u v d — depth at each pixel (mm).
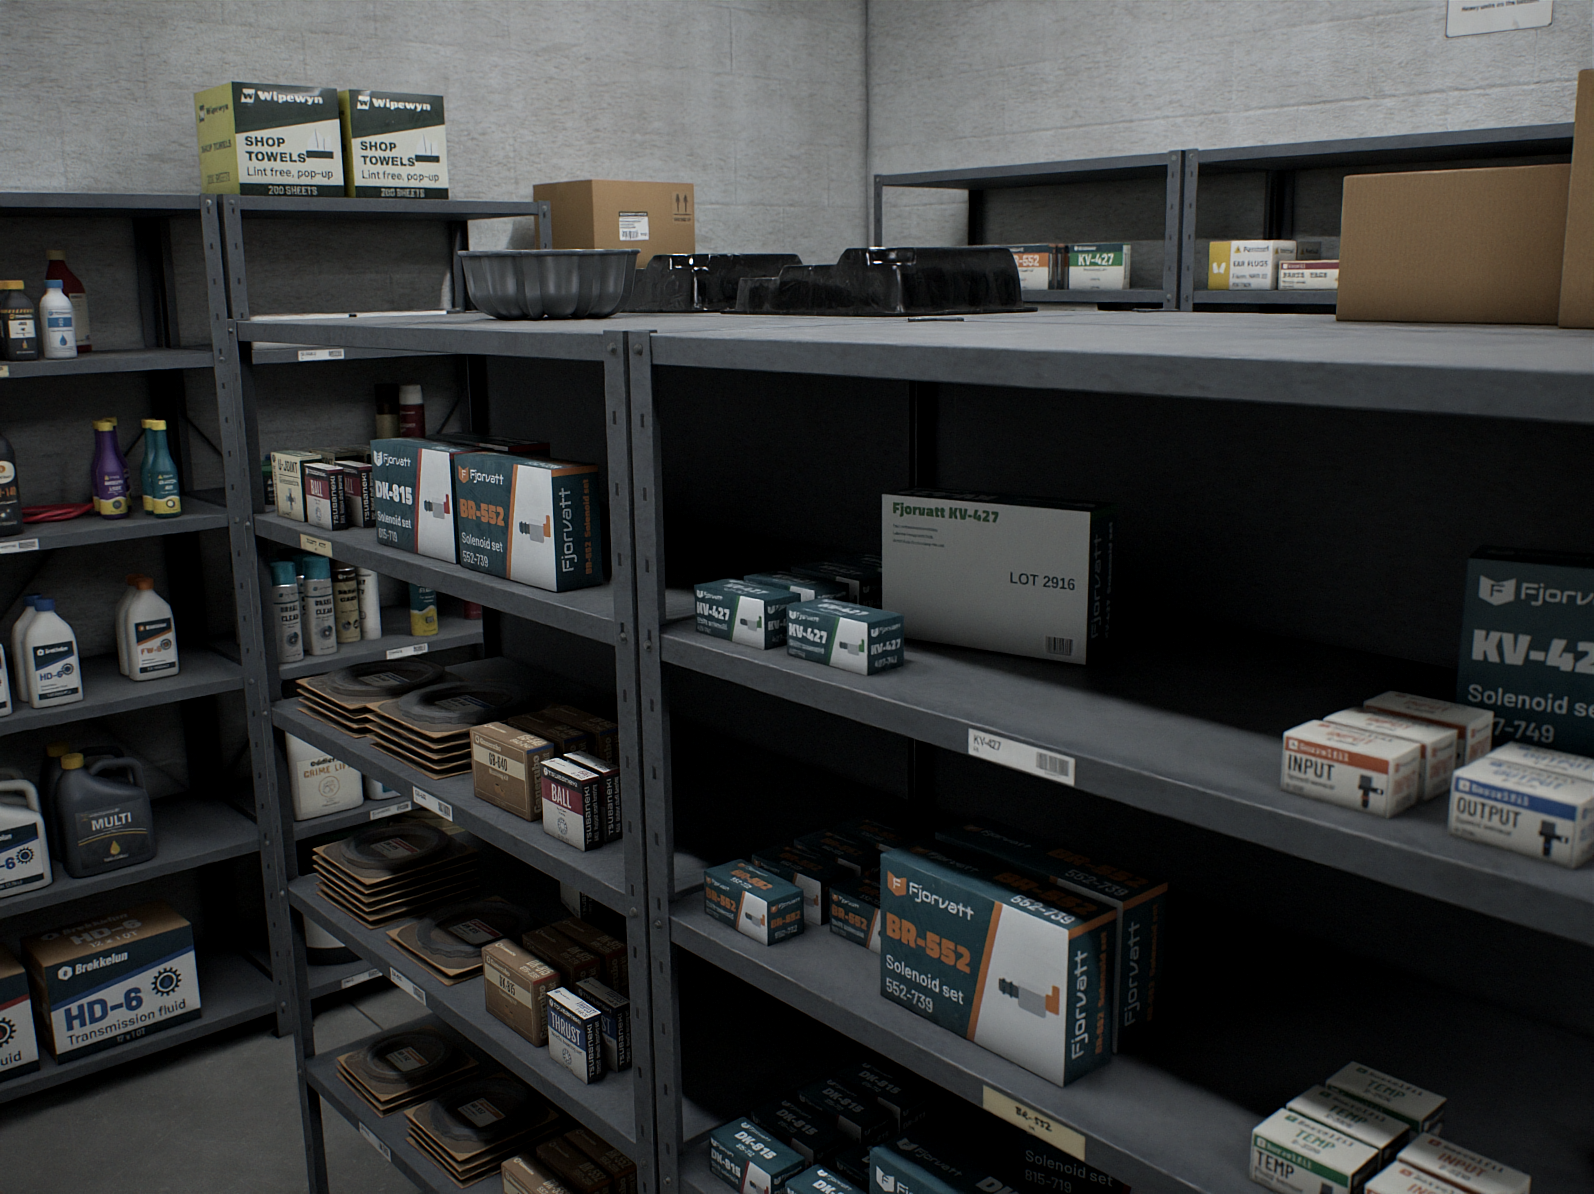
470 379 2603
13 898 3120
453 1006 2066
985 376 1151
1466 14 3481
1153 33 4134
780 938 1537
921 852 1389
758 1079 1869
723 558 1943
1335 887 1493
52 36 3318
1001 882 1315
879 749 1982
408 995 3768
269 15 3637
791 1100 1727
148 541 3635
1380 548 1403
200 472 3696
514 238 4191
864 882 1561
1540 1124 1183
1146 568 1611
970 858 1372
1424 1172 1058
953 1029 1346
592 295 2038
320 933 3694
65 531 3083
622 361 1511
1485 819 937
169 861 3318
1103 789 1124
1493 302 1515
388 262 3948
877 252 2035
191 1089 3329
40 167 3344
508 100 4112
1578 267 1371
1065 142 4418
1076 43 4334
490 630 2707
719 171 4638
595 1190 2049
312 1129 2612
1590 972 1309
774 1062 1909
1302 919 1527
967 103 4679
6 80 3269
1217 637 1491
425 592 3692
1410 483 1371
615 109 4349
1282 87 3867
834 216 4989
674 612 1634
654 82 4426
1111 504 1395
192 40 3524
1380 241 1594
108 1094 3308
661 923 1613
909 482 1820
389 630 3792
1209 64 4017
